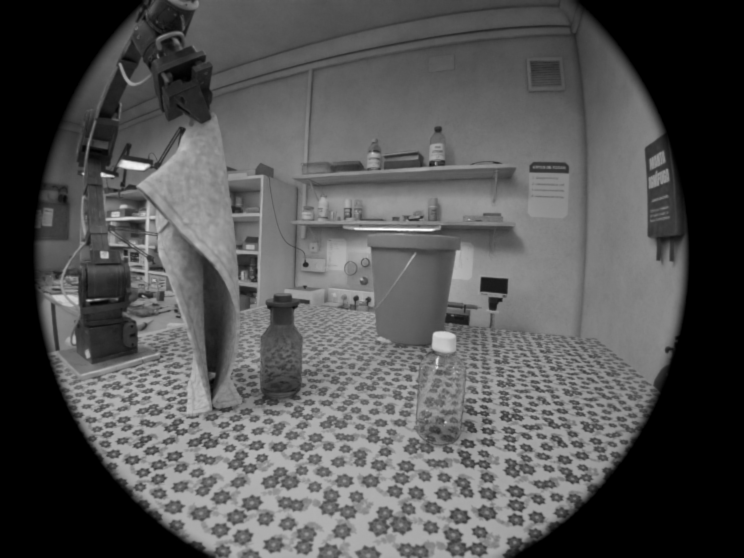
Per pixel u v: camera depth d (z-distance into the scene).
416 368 0.587
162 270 2.151
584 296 1.389
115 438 0.292
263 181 1.702
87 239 0.508
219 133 0.391
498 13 1.483
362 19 1.665
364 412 0.418
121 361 0.487
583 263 1.416
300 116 2.040
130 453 0.274
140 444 0.294
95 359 0.458
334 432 0.366
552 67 1.444
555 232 1.467
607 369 0.561
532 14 1.426
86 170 0.589
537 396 0.464
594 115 1.259
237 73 2.217
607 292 1.130
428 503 0.252
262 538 0.204
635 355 0.852
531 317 1.514
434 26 1.644
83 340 0.464
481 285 1.287
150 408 0.373
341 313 1.052
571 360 0.626
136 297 1.670
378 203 1.830
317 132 1.989
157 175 0.321
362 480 0.283
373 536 0.215
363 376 0.541
